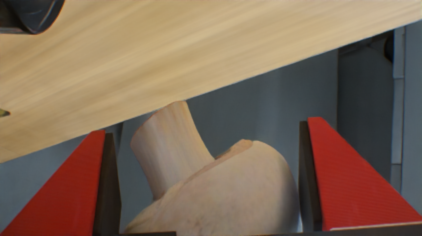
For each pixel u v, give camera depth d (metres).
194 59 0.304
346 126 2.127
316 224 0.161
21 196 2.142
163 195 0.182
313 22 0.263
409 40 1.333
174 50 0.299
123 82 0.335
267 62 0.296
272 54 0.289
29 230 0.160
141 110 0.361
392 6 0.245
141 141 0.184
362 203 0.160
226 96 1.942
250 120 1.839
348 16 0.255
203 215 0.167
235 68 0.305
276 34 0.275
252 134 1.818
